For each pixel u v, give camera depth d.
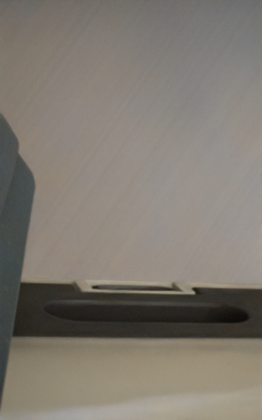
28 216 0.061
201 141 0.188
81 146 0.187
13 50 0.191
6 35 0.192
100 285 0.087
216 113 0.189
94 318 0.080
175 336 0.073
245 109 0.189
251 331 0.075
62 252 0.183
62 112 0.189
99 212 0.185
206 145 0.188
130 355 0.067
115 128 0.188
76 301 0.079
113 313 0.080
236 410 0.065
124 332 0.072
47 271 0.182
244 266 0.183
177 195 0.186
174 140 0.188
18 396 0.061
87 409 0.062
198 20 0.193
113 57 0.191
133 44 0.192
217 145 0.188
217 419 0.065
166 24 0.193
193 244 0.184
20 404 0.061
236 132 0.188
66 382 0.063
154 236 0.184
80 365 0.064
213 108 0.189
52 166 0.187
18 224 0.058
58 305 0.079
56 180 0.186
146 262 0.183
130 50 0.191
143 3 0.193
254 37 0.192
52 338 0.068
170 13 0.193
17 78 0.190
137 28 0.192
